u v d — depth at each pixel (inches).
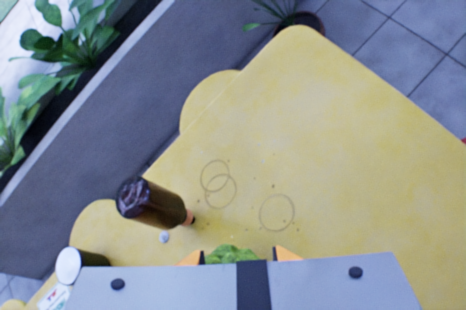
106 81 63.78
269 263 6.92
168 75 69.66
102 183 76.95
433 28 59.77
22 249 75.89
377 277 6.33
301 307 5.89
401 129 27.34
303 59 33.39
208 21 66.95
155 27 62.43
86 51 67.08
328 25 69.89
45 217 74.23
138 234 35.70
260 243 29.73
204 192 33.74
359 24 66.82
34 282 85.48
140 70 65.98
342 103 30.30
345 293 6.07
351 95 30.14
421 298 23.02
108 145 72.09
